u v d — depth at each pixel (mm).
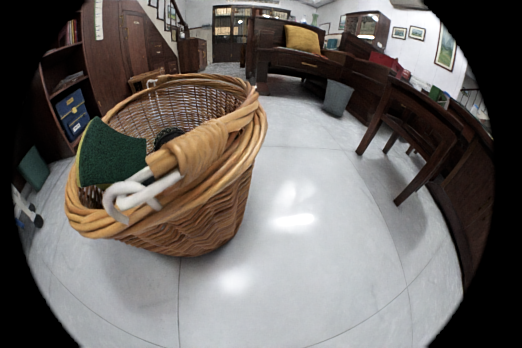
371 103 745
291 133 606
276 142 546
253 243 287
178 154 53
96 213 50
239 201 202
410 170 534
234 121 85
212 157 70
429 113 178
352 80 870
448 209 267
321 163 481
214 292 209
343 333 135
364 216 336
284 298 208
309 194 385
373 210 350
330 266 249
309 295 209
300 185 405
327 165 477
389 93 310
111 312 108
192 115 379
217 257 260
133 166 130
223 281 227
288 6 2507
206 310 182
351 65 752
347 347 105
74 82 278
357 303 178
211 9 2483
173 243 129
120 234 54
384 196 390
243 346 135
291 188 396
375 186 422
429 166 216
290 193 384
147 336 106
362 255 258
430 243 228
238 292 214
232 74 1782
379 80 598
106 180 92
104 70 520
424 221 299
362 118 856
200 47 1824
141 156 142
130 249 232
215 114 333
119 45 539
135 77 962
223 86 261
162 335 121
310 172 445
